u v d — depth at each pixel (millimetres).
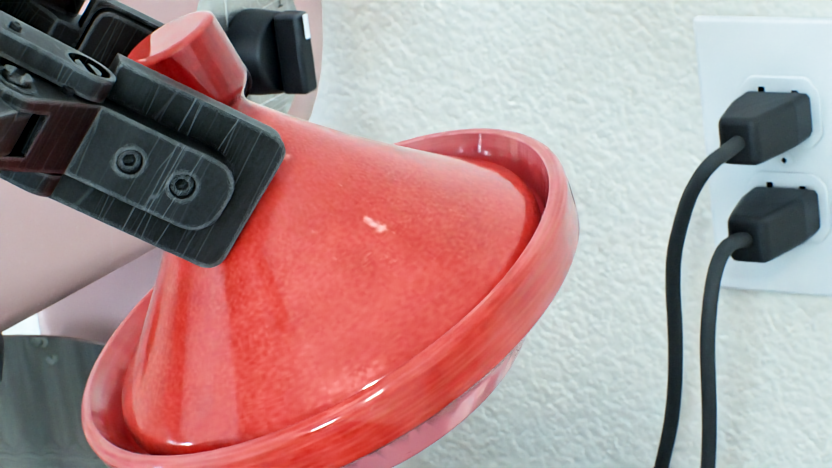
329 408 486
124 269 935
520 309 497
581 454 1064
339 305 500
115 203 496
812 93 941
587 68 999
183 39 504
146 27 527
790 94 939
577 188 1020
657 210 1004
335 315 500
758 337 998
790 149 933
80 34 525
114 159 485
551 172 527
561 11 996
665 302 1016
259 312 504
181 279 518
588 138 1009
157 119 491
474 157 567
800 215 942
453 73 1034
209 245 505
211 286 511
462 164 539
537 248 503
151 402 522
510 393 1073
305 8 943
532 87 1015
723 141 922
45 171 478
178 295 519
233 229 504
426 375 486
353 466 505
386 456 507
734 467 1025
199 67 505
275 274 505
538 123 1020
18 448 949
